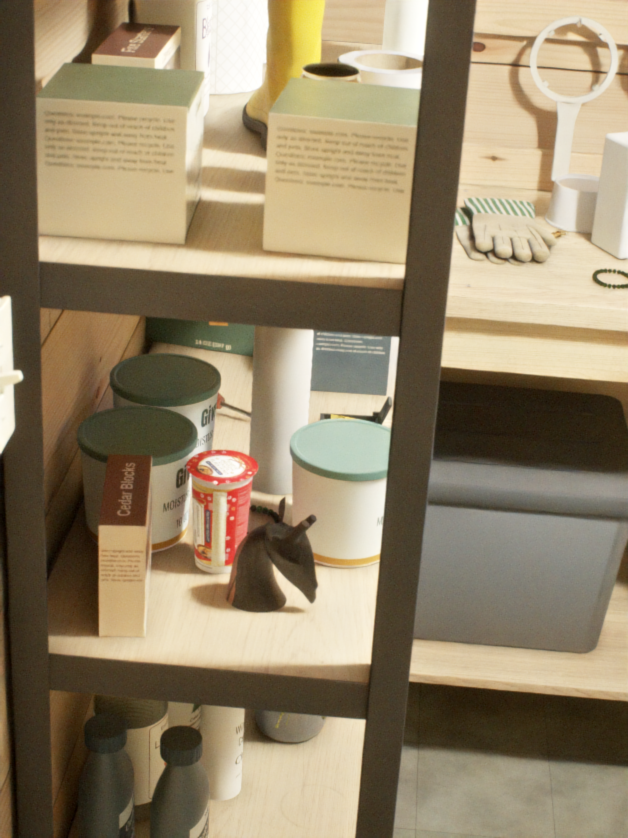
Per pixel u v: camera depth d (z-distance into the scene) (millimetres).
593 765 2698
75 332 1606
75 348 1613
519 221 2454
